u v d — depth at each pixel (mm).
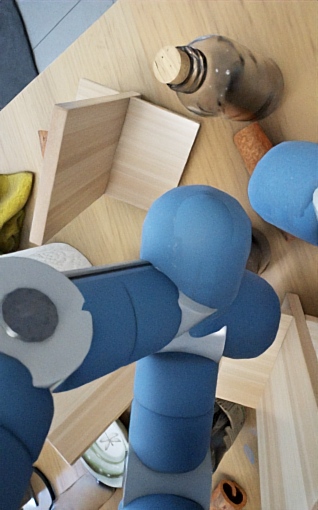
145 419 76
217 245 62
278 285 268
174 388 74
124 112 272
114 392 272
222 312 73
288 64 232
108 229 356
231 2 245
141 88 300
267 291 82
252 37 242
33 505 575
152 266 68
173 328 65
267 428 223
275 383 231
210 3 253
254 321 77
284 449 186
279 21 230
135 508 74
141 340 59
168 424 74
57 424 257
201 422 76
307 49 225
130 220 337
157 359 75
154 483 76
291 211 79
